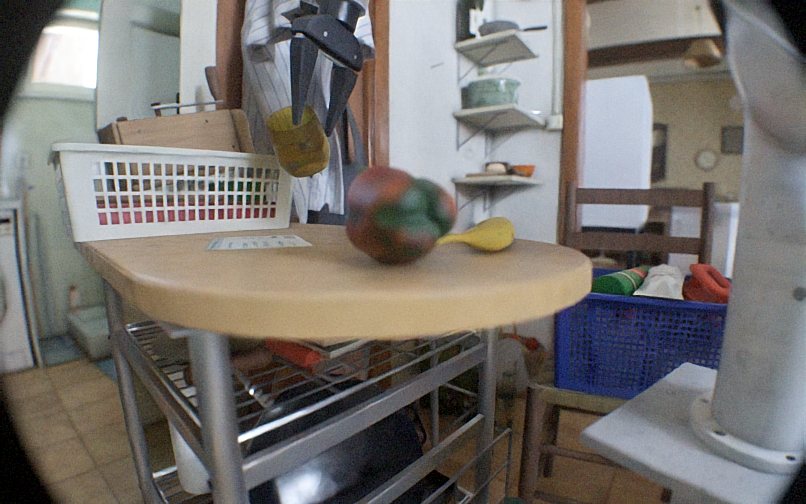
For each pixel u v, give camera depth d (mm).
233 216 629
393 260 266
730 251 1500
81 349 1973
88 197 464
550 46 1726
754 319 236
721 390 265
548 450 745
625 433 279
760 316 232
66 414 1309
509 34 1427
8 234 1525
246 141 714
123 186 565
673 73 4685
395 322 195
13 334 1564
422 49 1403
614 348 669
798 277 209
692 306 591
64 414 1306
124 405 552
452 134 1633
